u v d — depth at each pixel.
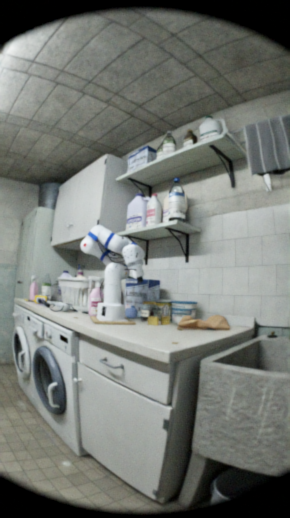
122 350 0.804
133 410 0.723
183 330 0.974
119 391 0.790
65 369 1.060
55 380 1.052
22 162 2.097
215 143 1.083
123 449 0.729
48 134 1.656
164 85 1.125
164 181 1.620
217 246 1.265
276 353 0.832
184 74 1.006
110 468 0.772
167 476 0.592
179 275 1.437
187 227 1.274
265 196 1.081
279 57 0.672
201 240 1.348
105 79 1.075
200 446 0.559
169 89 1.159
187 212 1.457
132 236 1.577
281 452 0.366
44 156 2.023
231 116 1.243
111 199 1.652
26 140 1.703
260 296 1.047
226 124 1.274
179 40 0.732
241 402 0.506
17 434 1.030
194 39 0.709
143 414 0.686
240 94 1.096
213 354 0.762
